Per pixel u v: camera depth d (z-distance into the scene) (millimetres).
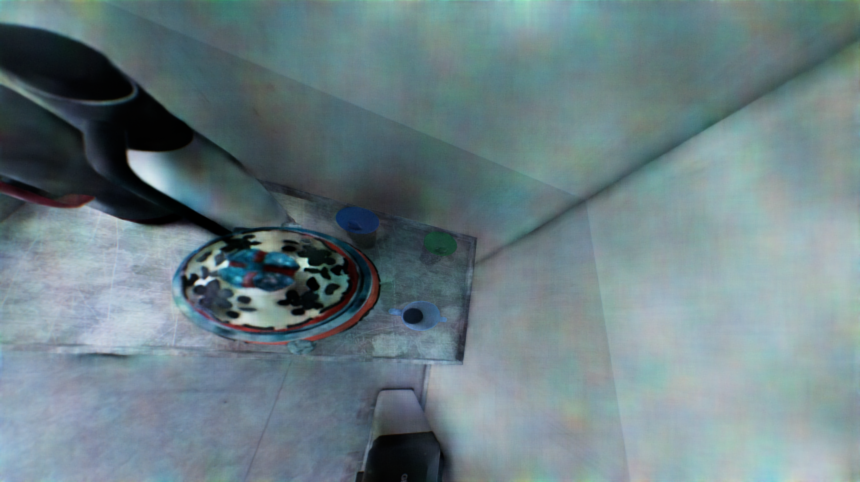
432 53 197
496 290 631
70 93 124
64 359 744
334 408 987
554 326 387
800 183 175
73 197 221
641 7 159
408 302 403
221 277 147
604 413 274
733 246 202
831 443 140
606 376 282
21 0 186
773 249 180
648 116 235
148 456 747
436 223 533
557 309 390
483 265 770
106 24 197
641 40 176
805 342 157
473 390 619
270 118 279
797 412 153
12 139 171
